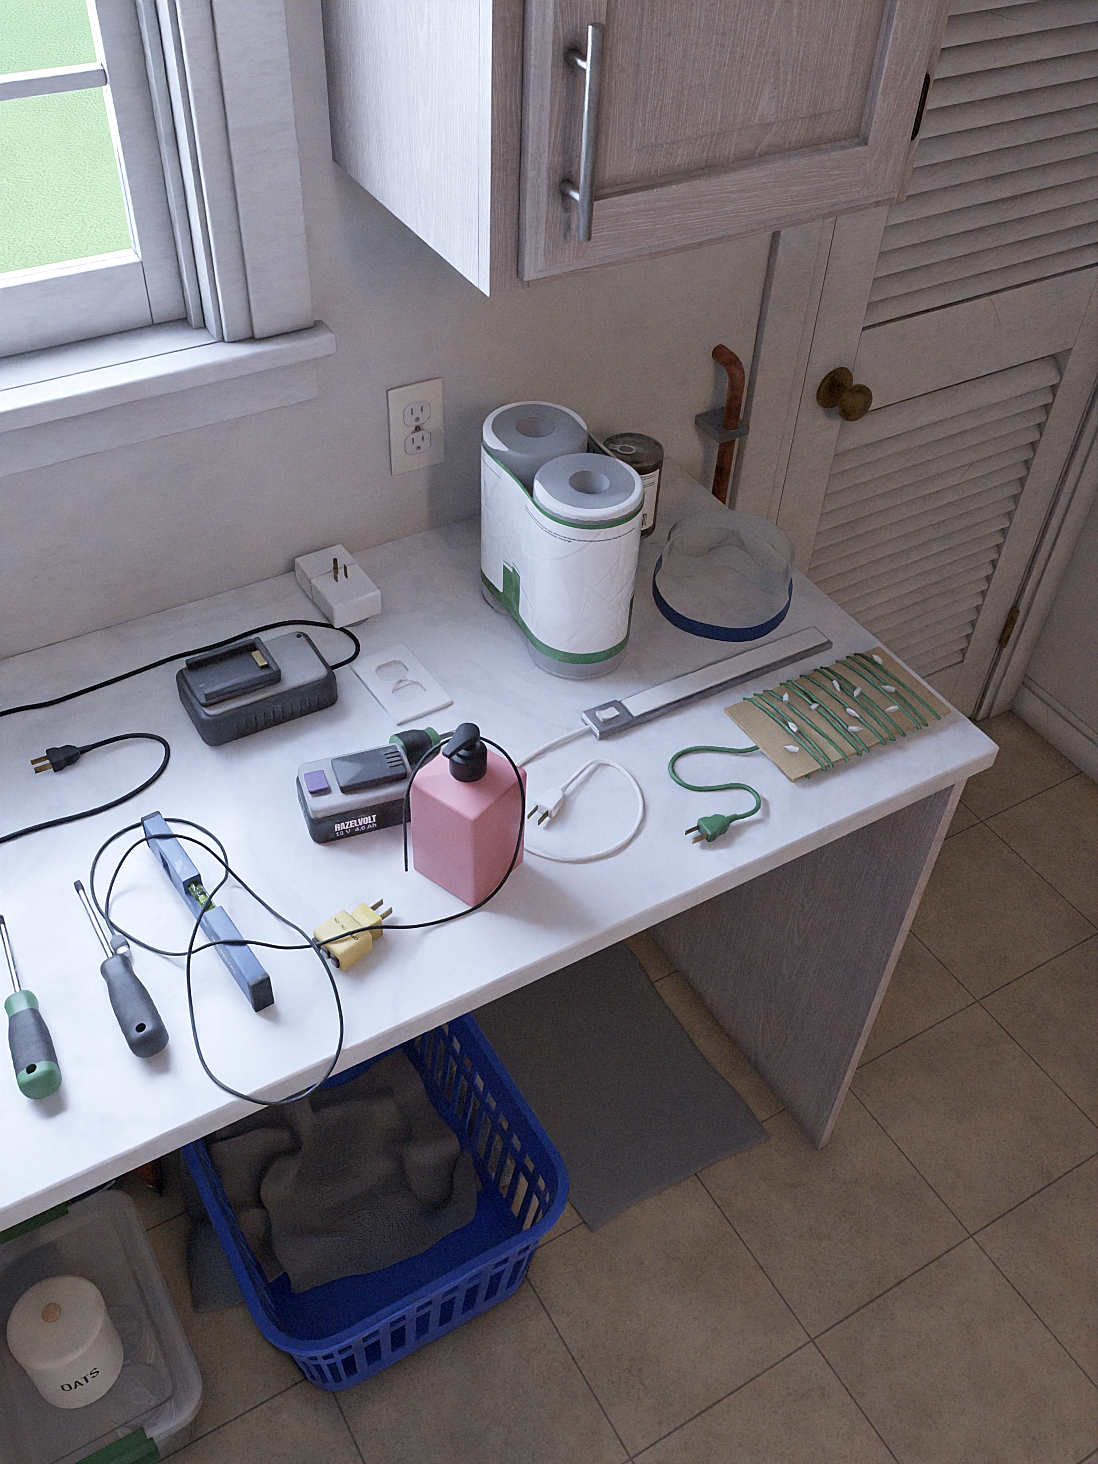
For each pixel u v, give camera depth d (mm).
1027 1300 1907
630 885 1258
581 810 1324
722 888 1286
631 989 2256
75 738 1365
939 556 2336
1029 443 2268
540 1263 1914
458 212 1092
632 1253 1931
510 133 1012
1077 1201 2019
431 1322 1742
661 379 1701
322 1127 2039
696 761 1380
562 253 1081
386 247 1378
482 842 1175
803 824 1324
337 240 1344
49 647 1463
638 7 983
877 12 1104
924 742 1416
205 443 1413
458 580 1580
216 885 1236
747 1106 2106
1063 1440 1774
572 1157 2031
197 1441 1726
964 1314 1888
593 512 1306
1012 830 2562
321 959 1147
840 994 1842
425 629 1513
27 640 1452
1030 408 2181
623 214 1088
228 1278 1868
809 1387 1808
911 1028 2228
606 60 1002
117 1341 1625
